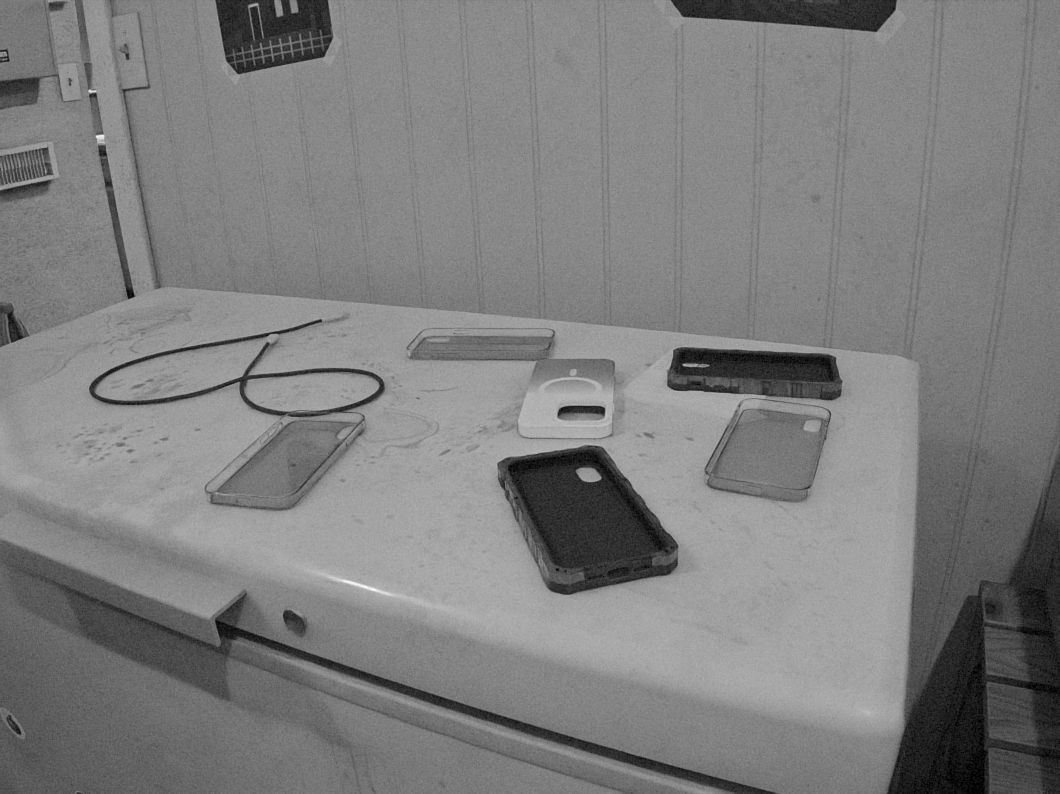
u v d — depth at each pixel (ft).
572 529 1.676
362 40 3.312
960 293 2.704
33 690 2.466
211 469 2.024
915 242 2.708
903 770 3.525
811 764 1.230
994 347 2.717
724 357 2.533
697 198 2.983
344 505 1.832
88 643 2.128
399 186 3.506
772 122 2.765
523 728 1.519
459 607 1.477
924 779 3.494
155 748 2.199
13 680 2.519
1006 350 2.702
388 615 1.519
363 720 1.682
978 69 2.417
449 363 2.660
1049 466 2.775
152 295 3.733
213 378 2.639
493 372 2.565
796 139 2.753
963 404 2.837
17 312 7.510
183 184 4.044
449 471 1.963
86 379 2.697
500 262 3.437
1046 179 2.448
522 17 2.995
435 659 1.506
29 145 7.207
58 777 2.699
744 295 3.045
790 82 2.688
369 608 1.536
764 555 1.572
